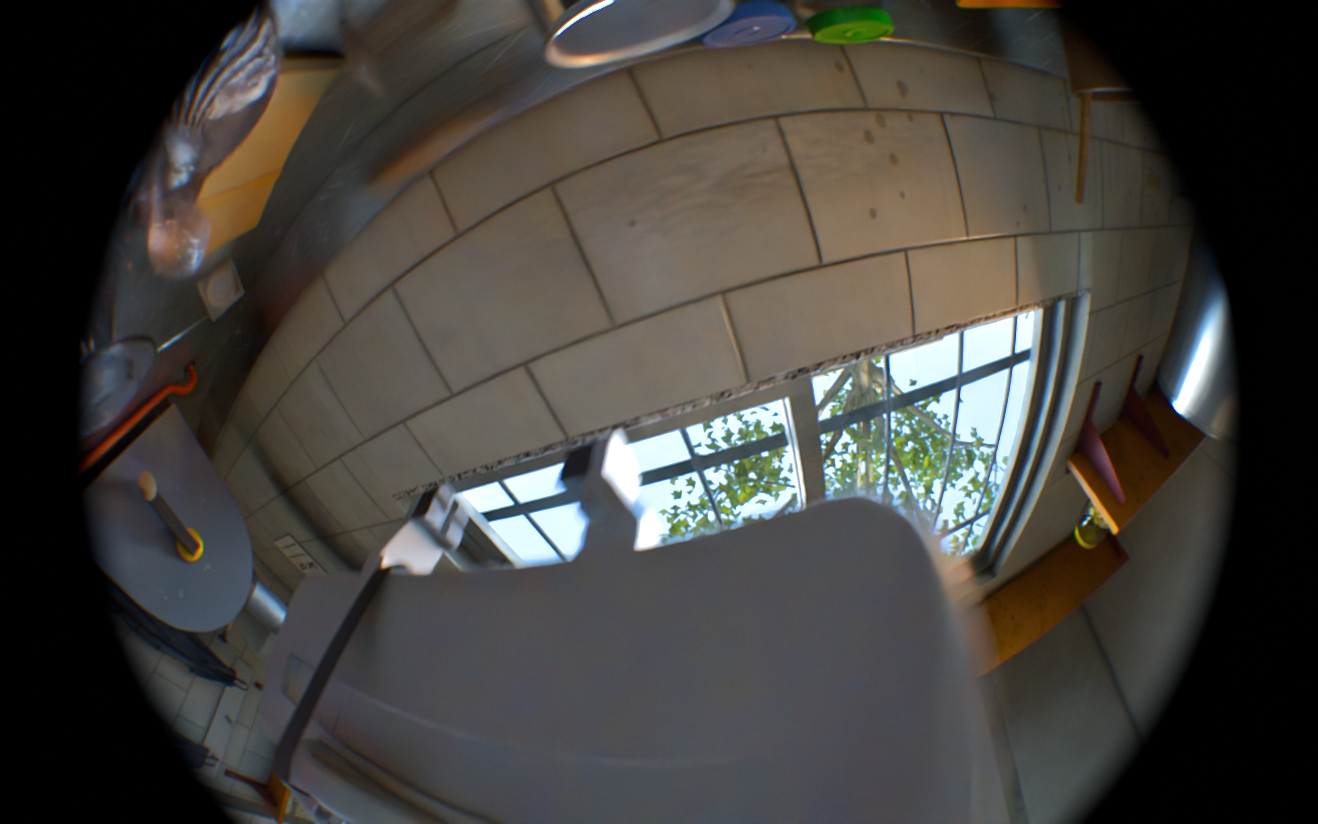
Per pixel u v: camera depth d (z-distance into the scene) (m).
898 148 0.238
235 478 0.537
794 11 0.154
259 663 0.601
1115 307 0.264
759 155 0.264
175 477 0.175
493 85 0.203
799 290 0.337
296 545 0.663
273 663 0.056
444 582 0.070
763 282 0.334
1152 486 0.244
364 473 0.481
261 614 0.294
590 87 0.225
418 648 0.056
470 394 0.403
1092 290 0.264
